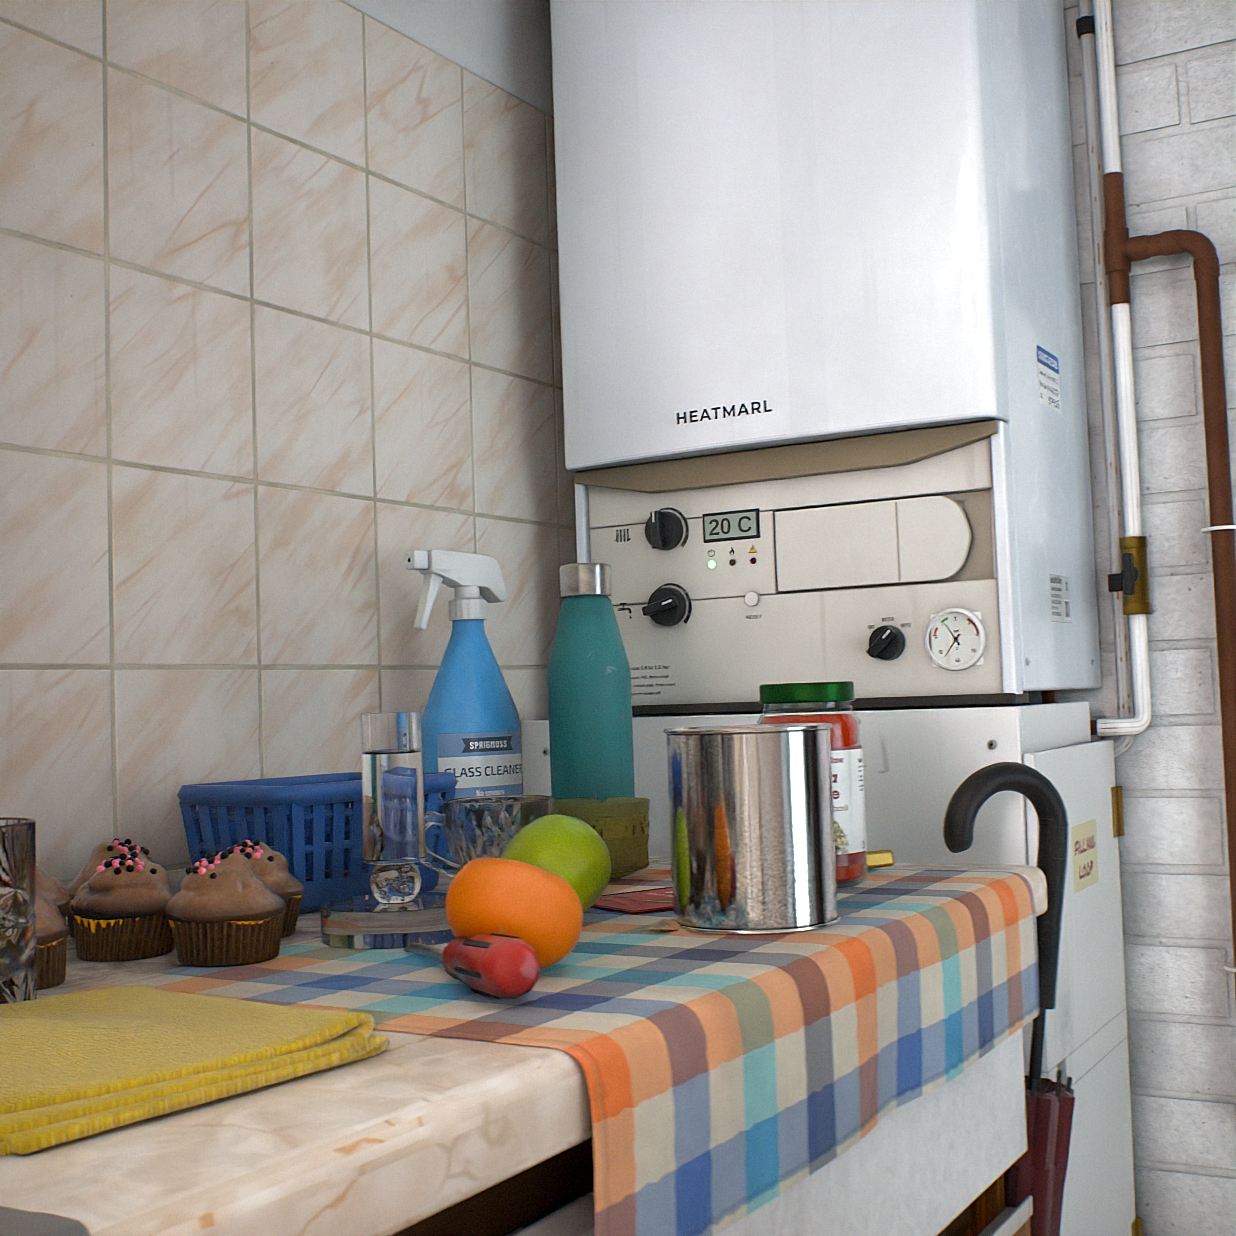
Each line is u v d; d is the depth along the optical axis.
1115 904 1.518
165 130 1.202
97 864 0.978
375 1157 0.504
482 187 1.571
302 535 1.311
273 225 1.302
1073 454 1.533
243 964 0.840
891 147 1.357
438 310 1.494
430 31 1.514
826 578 1.414
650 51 1.483
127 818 1.131
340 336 1.368
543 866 0.933
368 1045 0.609
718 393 1.432
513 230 1.615
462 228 1.536
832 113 1.383
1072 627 1.490
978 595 1.342
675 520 1.487
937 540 1.361
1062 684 1.447
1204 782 1.528
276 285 1.301
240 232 1.267
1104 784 1.507
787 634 1.435
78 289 1.120
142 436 1.165
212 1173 0.464
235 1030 0.614
